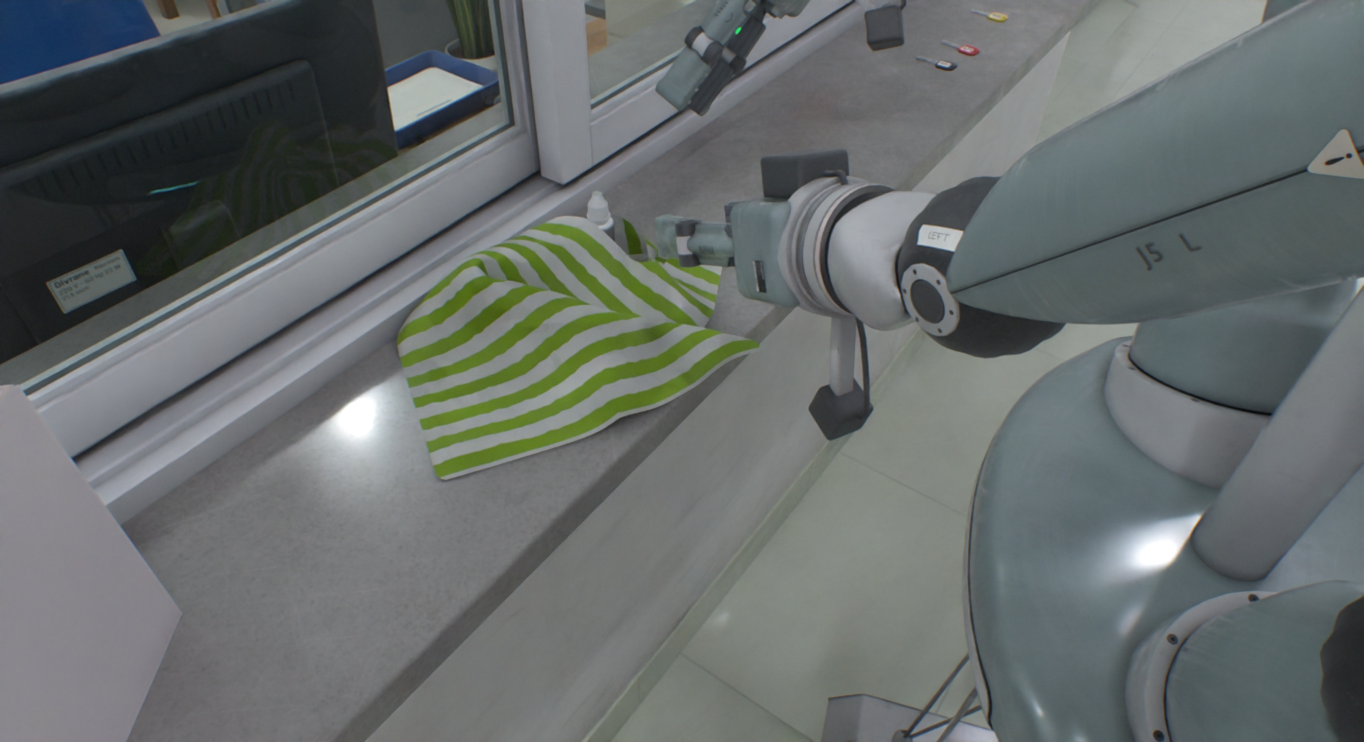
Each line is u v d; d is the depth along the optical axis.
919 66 1.060
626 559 1.209
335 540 0.548
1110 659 0.540
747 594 1.670
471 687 0.990
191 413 0.589
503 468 0.593
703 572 1.518
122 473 0.560
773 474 1.620
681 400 0.645
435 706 0.940
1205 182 0.219
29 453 0.388
